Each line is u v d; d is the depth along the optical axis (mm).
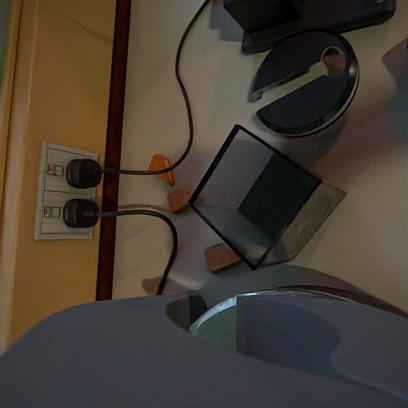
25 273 329
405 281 210
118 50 449
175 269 345
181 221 345
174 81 372
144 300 74
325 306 63
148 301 71
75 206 341
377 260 222
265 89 292
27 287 330
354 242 232
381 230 222
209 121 332
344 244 237
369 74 235
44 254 346
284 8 247
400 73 222
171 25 384
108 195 434
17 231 323
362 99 237
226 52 325
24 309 327
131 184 407
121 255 408
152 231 374
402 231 213
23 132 330
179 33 373
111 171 328
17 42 362
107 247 432
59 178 351
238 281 293
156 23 403
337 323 51
